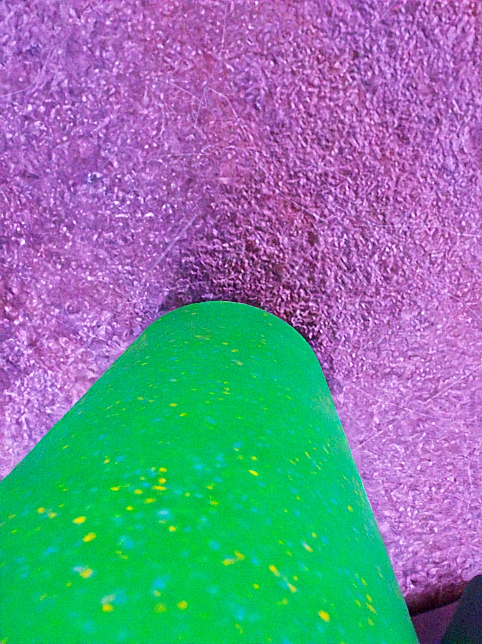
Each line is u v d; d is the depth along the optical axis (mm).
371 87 116
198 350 107
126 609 50
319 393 113
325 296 138
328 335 143
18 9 116
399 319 139
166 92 121
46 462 78
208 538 60
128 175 130
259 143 124
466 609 76
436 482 161
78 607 50
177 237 135
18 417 165
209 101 121
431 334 140
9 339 153
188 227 134
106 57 119
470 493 162
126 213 134
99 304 145
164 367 100
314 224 131
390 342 142
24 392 161
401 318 139
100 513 63
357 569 68
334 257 134
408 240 130
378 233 130
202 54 117
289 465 79
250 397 92
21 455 172
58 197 134
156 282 141
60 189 133
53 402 161
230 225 133
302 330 143
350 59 114
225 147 125
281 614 54
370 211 128
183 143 125
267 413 90
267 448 80
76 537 59
